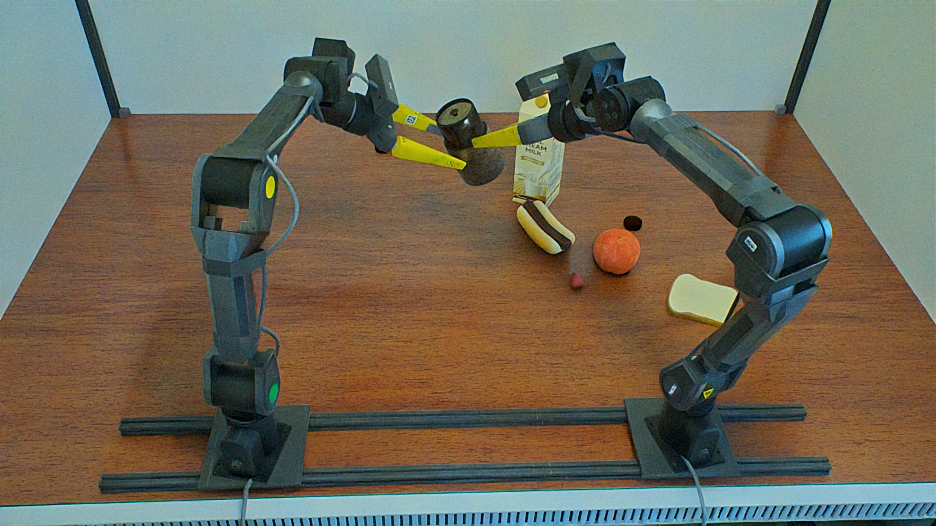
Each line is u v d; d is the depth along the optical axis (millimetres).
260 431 1091
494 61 1819
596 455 1178
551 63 1828
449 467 1133
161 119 1853
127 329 1352
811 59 1828
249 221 933
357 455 1170
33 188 1483
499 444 1189
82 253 1495
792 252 849
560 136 1147
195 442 1183
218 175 931
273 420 1112
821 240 864
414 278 1460
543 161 1547
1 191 1373
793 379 1296
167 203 1615
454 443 1189
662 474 1125
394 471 1131
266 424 1094
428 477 1124
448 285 1448
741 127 1874
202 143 1781
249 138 983
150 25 1732
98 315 1375
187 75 1811
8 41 1405
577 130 1117
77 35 1681
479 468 1136
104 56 1769
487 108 1898
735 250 887
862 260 1521
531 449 1184
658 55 1827
